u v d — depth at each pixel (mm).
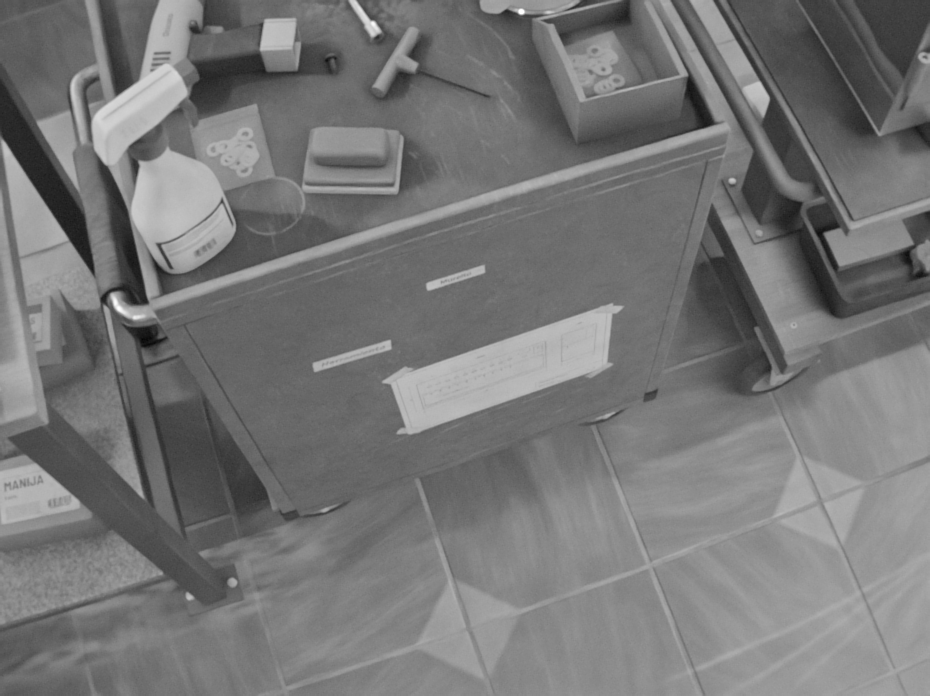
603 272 1254
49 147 1440
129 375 1665
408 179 1081
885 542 1732
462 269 1140
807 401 1832
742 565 1727
